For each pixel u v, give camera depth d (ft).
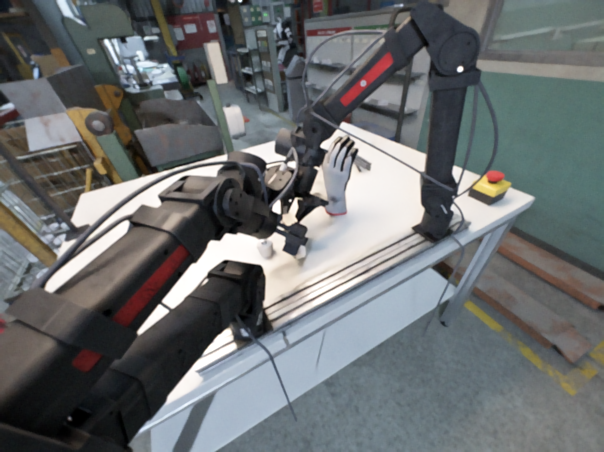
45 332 0.478
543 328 3.492
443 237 1.889
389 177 2.881
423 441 2.896
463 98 1.308
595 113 3.532
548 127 4.036
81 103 4.477
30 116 3.615
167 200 0.858
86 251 2.331
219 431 2.533
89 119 3.639
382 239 2.100
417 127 6.277
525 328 3.605
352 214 2.403
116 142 3.932
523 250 4.601
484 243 2.800
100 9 5.737
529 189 4.577
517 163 4.602
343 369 3.567
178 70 17.598
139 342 0.787
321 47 8.561
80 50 5.945
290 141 1.806
